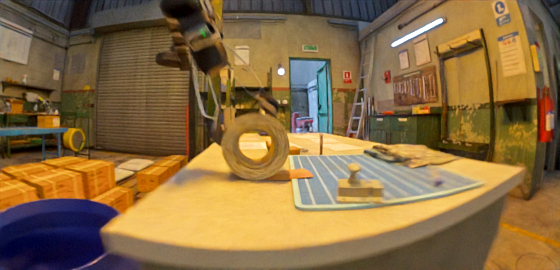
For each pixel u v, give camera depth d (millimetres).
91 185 998
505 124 1033
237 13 4288
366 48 3965
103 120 4082
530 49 685
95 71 4213
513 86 932
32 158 2455
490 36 1162
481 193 136
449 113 1876
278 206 213
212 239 145
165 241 136
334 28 4269
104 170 1154
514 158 872
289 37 4251
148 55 4184
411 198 176
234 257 135
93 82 4196
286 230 160
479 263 140
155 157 3913
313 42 4245
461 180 183
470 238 145
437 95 2082
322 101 4781
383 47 3348
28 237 288
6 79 2370
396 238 135
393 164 334
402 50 2793
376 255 148
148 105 4101
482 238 144
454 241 146
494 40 1117
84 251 420
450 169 248
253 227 167
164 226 159
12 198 446
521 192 699
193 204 214
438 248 146
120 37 4205
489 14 1112
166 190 252
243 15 4284
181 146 4047
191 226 164
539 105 647
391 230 135
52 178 756
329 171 333
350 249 135
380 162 362
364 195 198
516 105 899
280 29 4263
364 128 4117
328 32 4264
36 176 717
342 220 167
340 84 4186
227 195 247
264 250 135
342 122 4134
